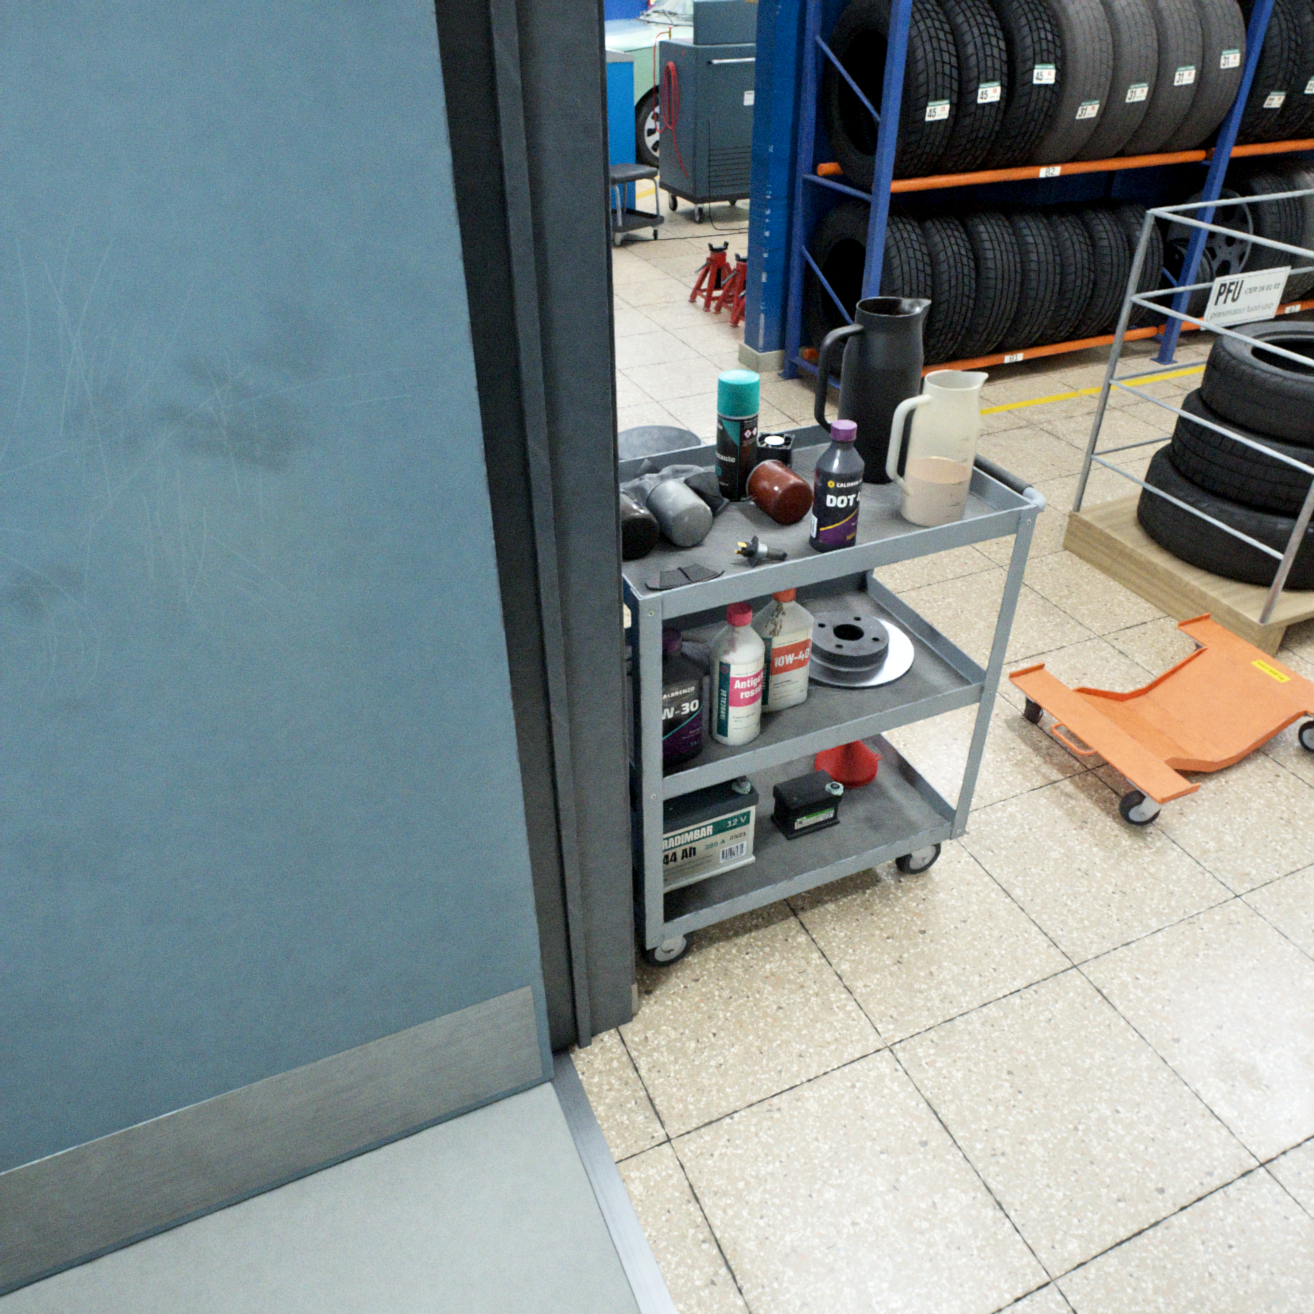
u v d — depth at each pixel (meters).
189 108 0.789
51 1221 1.364
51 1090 1.248
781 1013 1.773
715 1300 1.402
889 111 3.300
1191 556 2.732
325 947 1.307
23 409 0.851
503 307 1.021
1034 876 2.027
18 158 0.763
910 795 2.022
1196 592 2.687
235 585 1.005
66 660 0.976
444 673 1.160
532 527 1.164
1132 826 2.139
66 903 1.117
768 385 4.220
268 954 1.274
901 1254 1.450
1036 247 3.883
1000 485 1.599
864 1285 1.417
